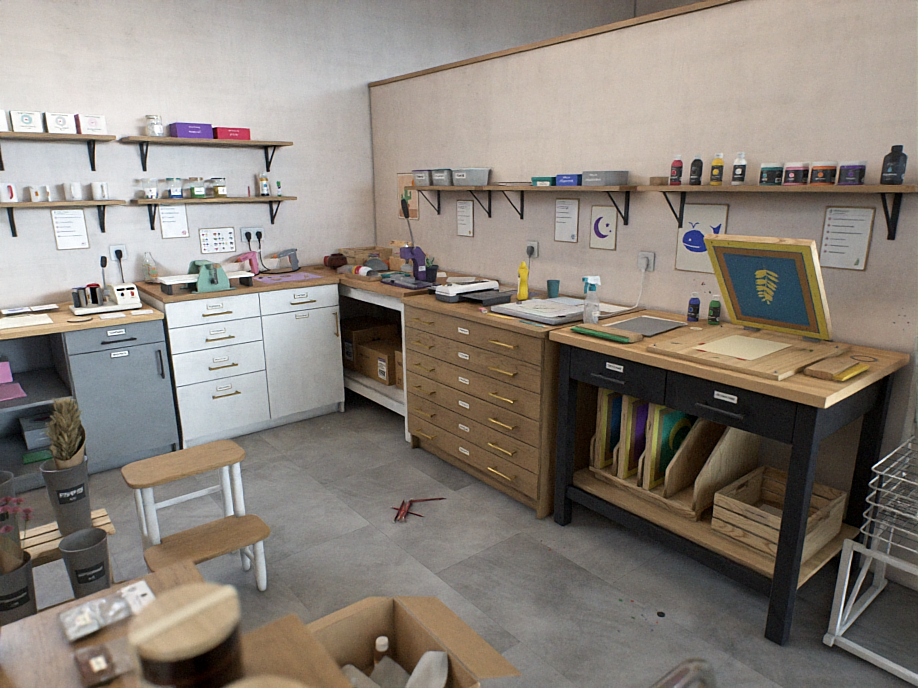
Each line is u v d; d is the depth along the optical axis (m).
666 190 2.513
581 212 3.122
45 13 3.195
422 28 4.580
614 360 2.296
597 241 3.070
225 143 3.718
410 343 3.260
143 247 3.702
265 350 3.587
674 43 2.588
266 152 4.041
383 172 4.457
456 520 2.726
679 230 2.713
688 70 2.561
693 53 2.532
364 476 3.143
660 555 2.458
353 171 4.463
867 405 2.081
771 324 2.287
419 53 4.606
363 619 1.290
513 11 5.073
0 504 1.874
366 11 4.281
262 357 3.584
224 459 2.232
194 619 0.448
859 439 2.220
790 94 2.275
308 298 3.691
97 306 3.205
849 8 2.087
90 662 0.826
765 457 2.589
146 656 0.422
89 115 3.279
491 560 2.435
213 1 3.672
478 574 2.349
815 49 2.187
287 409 3.752
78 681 0.824
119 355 3.106
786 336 2.291
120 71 3.451
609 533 2.615
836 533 2.224
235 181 3.960
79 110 3.369
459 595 2.230
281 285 3.554
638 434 2.530
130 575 2.360
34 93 3.232
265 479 3.119
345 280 3.736
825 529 2.137
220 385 3.462
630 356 2.191
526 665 1.904
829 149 2.207
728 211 2.532
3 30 3.105
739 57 2.393
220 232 3.961
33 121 3.136
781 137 2.325
